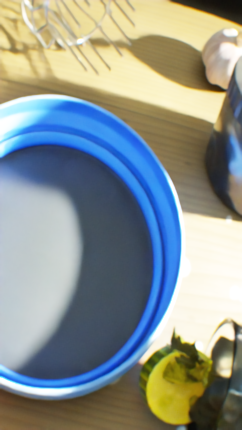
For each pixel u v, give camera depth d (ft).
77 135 1.077
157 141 1.162
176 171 1.122
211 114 1.259
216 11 6.565
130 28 1.402
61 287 0.885
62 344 0.832
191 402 0.722
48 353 0.818
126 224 0.998
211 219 1.065
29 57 1.245
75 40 1.043
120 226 0.991
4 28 1.298
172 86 1.289
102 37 1.350
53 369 0.806
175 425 0.801
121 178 1.055
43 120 1.050
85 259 0.927
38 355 0.813
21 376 0.763
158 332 0.773
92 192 1.023
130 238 0.981
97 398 0.804
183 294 0.949
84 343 0.841
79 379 0.774
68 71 1.241
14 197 0.977
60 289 0.883
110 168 1.066
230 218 1.078
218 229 1.054
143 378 0.769
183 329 0.907
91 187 1.030
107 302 0.892
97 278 0.912
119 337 0.863
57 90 1.194
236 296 0.968
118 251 0.956
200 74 1.345
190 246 1.015
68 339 0.839
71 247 0.934
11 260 0.895
